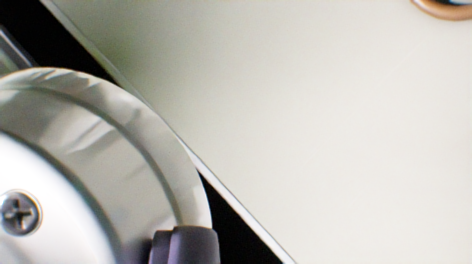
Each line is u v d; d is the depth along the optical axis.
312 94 0.431
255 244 1.143
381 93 0.423
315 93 0.431
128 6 0.458
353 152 0.424
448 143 0.414
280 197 0.431
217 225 1.157
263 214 0.432
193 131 0.444
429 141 0.416
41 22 1.241
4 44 0.486
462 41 0.416
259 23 0.440
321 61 0.431
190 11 0.450
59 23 1.234
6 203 0.154
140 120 0.182
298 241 0.427
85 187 0.151
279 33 0.437
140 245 0.158
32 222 0.154
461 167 0.412
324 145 0.428
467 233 0.409
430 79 0.418
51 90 0.177
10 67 0.470
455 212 0.411
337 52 0.430
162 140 0.182
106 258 0.150
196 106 0.445
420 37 0.421
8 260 0.155
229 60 0.442
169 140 0.185
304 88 0.432
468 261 0.408
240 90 0.440
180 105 0.447
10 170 0.153
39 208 0.153
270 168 0.433
